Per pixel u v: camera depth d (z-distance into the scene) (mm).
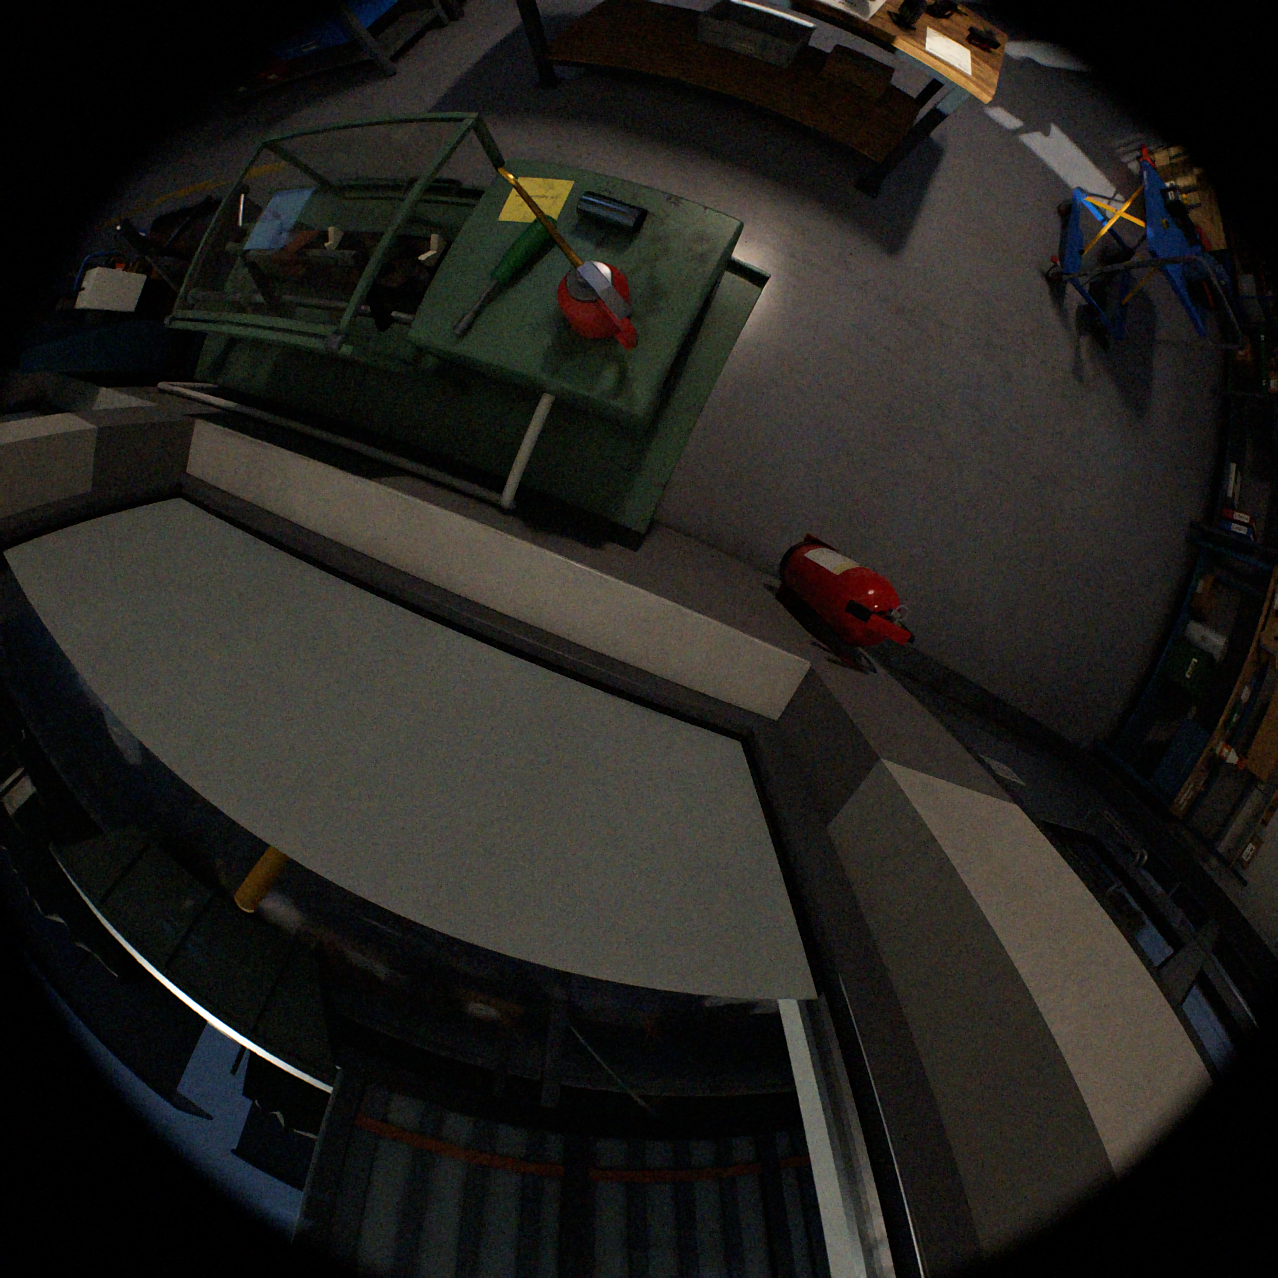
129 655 197
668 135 989
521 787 357
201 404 534
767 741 583
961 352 1335
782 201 1122
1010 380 1362
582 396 479
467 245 372
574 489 750
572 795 377
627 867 327
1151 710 1875
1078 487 1525
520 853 294
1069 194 845
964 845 306
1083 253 865
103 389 329
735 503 1568
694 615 594
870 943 295
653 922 285
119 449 279
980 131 787
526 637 555
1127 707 2058
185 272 432
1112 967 173
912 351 1348
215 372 571
